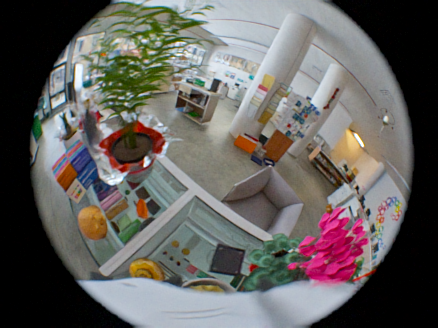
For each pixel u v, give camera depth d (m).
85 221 0.098
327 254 0.098
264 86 1.994
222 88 5.326
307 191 2.528
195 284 0.171
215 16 1.794
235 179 1.919
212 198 0.469
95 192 0.445
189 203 0.461
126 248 0.180
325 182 3.725
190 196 0.437
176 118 2.693
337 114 4.215
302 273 0.125
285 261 0.173
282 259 0.182
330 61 1.434
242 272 0.500
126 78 0.109
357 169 4.923
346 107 3.206
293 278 0.123
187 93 2.556
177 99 2.705
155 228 0.286
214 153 2.221
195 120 2.682
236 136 2.998
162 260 0.420
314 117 1.843
